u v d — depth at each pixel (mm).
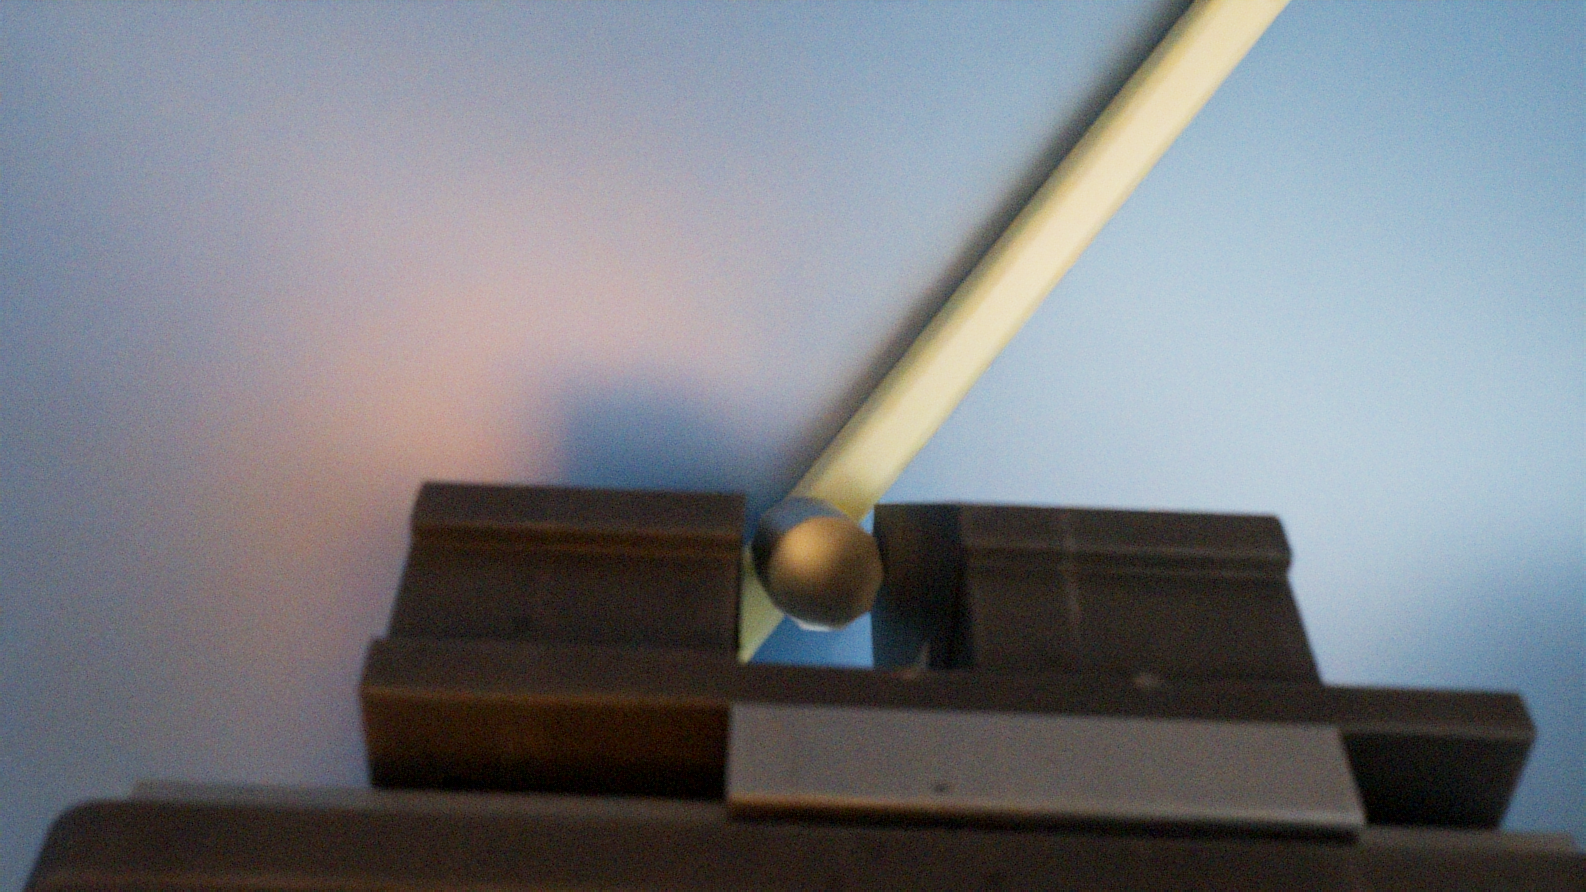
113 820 110
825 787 114
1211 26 233
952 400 233
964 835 111
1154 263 250
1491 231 255
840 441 239
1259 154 251
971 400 249
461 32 240
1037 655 129
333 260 240
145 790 119
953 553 141
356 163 240
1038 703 121
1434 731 120
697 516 137
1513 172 255
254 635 242
